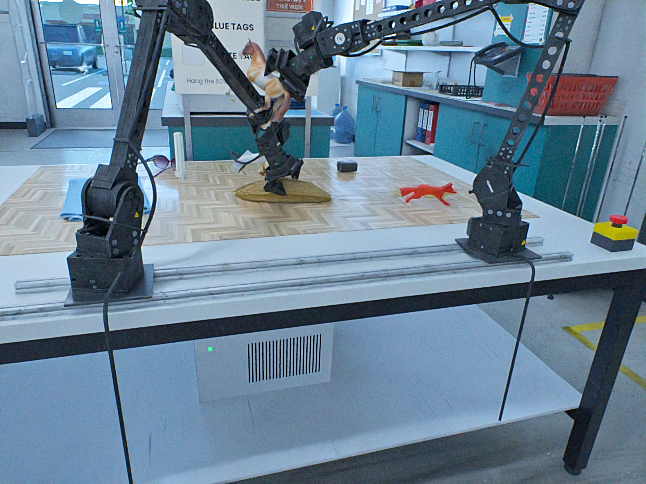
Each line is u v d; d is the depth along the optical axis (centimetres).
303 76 117.0
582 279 114.0
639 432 164.1
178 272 94.2
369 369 152.4
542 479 144.1
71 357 152.2
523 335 218.6
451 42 376.2
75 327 81.0
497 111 281.7
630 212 258.3
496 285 105.4
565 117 249.7
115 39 654.5
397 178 177.2
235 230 120.7
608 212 271.8
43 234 113.2
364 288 95.3
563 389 146.9
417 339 169.5
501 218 104.4
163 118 195.1
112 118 690.7
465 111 319.1
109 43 654.3
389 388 144.2
